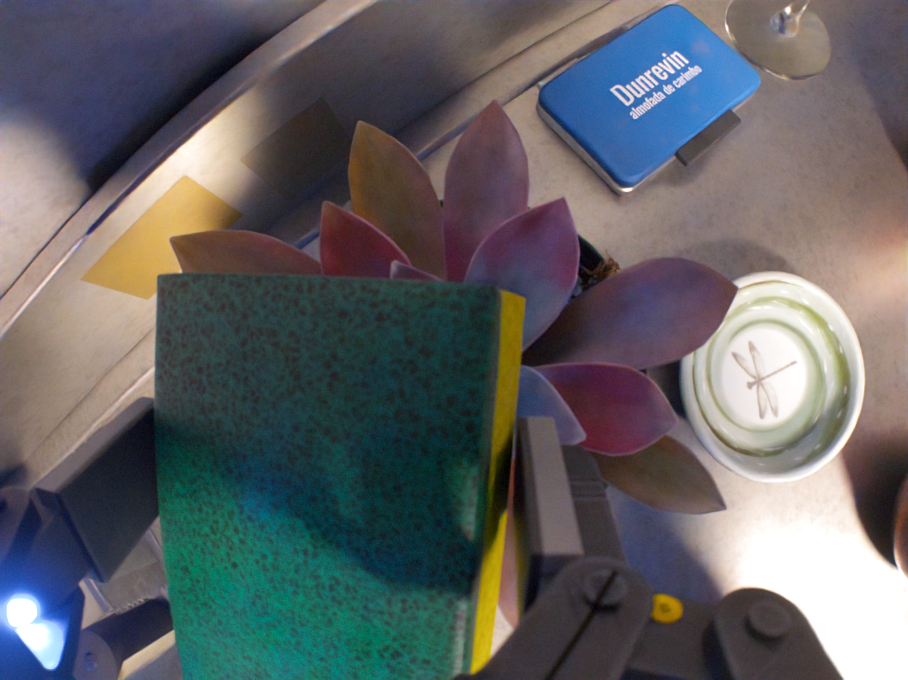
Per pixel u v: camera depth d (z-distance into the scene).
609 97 0.220
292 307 0.076
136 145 0.180
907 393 0.201
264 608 0.080
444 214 0.126
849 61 0.225
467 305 0.068
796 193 0.221
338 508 0.075
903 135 0.216
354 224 0.122
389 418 0.072
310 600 0.077
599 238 0.230
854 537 0.196
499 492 0.083
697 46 0.218
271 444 0.078
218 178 0.190
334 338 0.074
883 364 0.205
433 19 0.184
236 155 0.185
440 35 0.196
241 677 0.083
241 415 0.080
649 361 0.117
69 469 0.067
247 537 0.080
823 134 0.222
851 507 0.198
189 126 0.159
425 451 0.070
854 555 0.195
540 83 0.230
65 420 0.252
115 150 0.174
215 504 0.082
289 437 0.077
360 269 0.123
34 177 0.153
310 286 0.075
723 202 0.225
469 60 0.224
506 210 0.126
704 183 0.227
